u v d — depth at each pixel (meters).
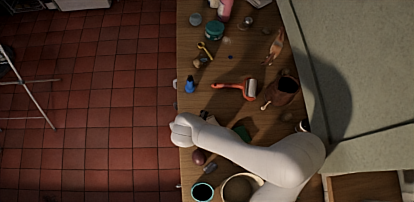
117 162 1.802
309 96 0.521
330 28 0.425
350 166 0.374
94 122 1.901
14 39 2.137
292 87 1.023
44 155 1.762
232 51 1.190
